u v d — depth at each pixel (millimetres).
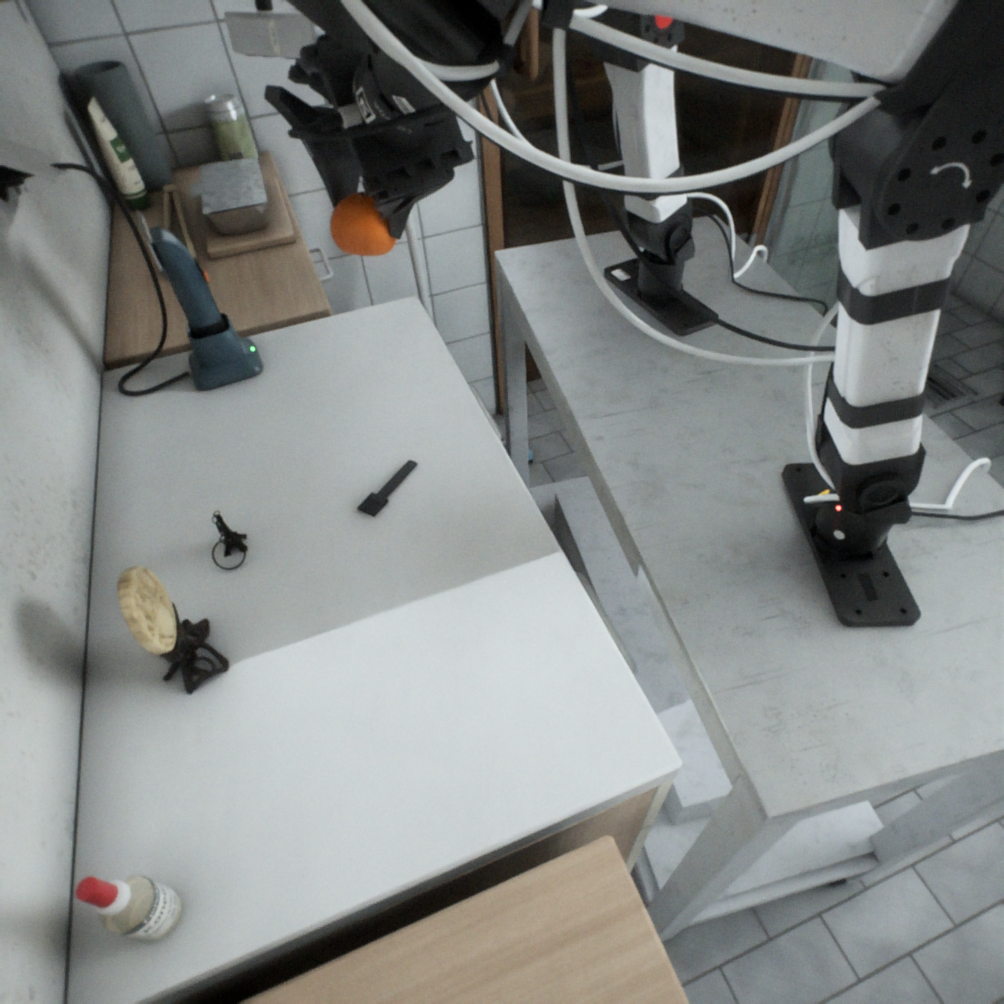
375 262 1528
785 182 1780
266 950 398
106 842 442
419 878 419
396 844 432
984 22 284
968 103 310
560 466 1856
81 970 394
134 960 396
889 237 373
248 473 675
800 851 983
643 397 801
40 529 536
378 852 430
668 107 715
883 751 505
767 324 892
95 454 704
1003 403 1931
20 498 521
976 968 1052
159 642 464
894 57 310
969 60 297
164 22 1093
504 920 401
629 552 686
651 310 916
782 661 559
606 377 831
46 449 593
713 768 973
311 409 740
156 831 445
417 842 433
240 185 1024
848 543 601
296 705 501
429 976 384
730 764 534
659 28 622
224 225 987
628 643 1118
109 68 1081
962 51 292
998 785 719
